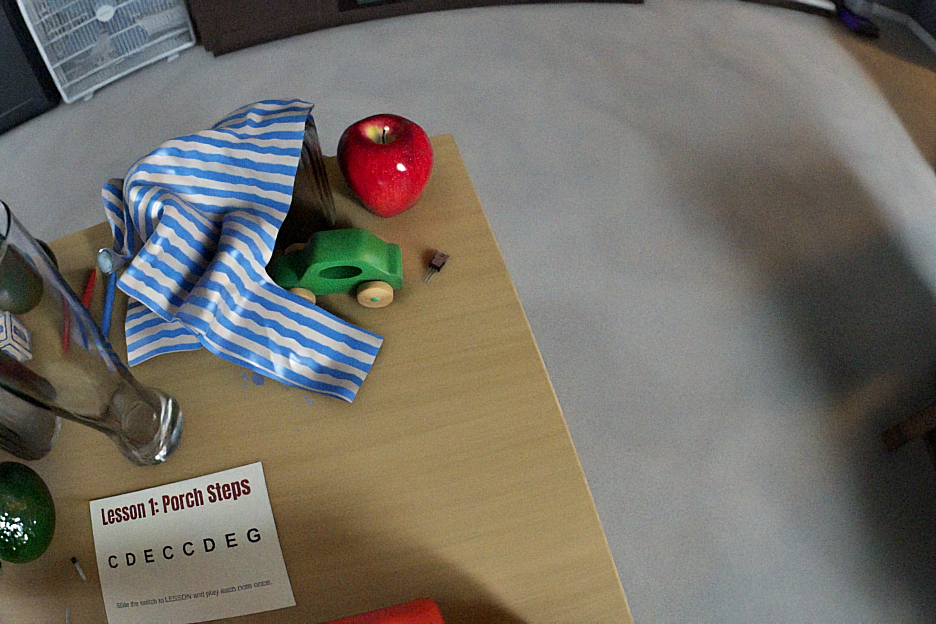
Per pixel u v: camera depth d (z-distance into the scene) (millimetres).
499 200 1109
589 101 1299
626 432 862
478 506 324
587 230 1074
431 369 370
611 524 785
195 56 1451
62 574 278
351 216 437
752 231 1093
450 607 291
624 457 840
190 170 330
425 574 302
